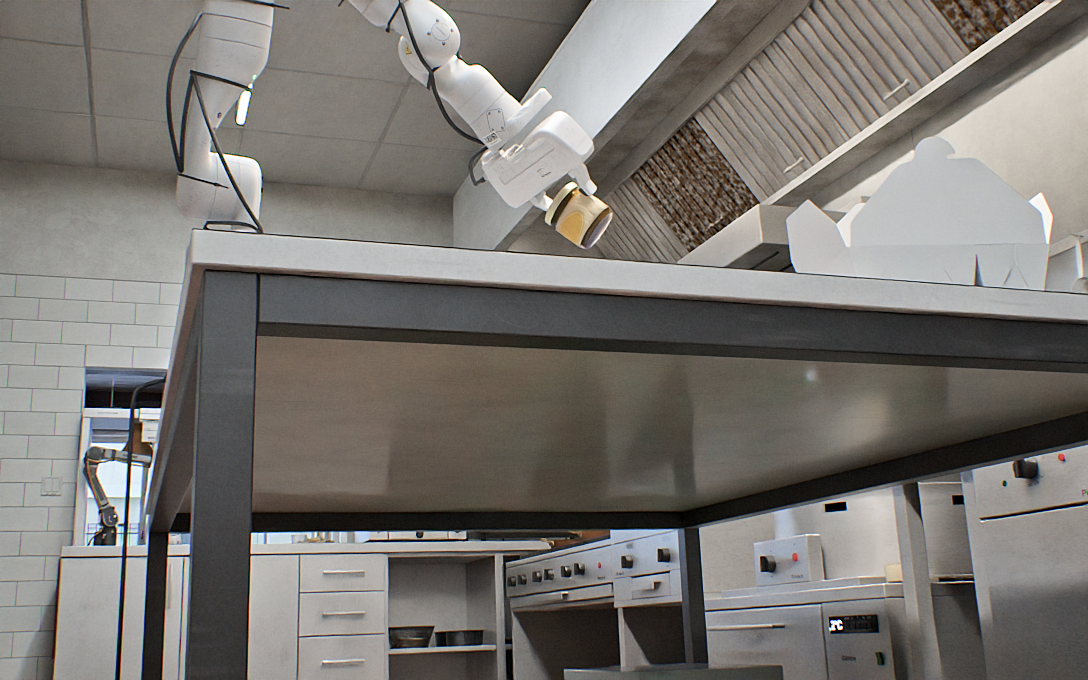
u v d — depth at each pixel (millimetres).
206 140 1562
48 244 5305
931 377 1408
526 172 1691
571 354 1222
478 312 964
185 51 4433
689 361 1275
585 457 1941
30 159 5346
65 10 4119
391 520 2641
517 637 4877
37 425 5090
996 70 3292
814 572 2758
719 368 1315
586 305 999
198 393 879
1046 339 1155
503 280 968
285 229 5678
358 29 4323
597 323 998
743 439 1818
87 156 5337
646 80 3270
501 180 1738
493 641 5026
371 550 4868
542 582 4497
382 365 1238
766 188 4283
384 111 5000
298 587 4757
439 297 957
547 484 2270
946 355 1111
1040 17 3010
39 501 5014
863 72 3618
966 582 2511
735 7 3749
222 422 874
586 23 3749
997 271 1245
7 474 5002
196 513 851
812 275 1071
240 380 886
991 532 2143
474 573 5362
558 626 4945
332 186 5799
